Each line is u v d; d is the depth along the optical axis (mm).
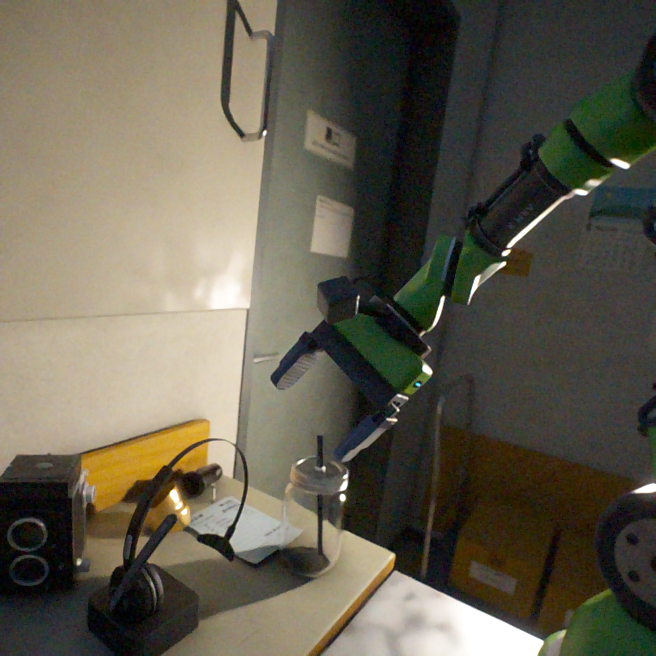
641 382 1644
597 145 279
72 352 633
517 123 1749
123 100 465
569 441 1800
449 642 535
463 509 2063
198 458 851
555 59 1652
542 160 308
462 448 2030
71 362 635
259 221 882
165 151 519
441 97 1480
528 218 336
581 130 282
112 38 441
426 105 1509
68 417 650
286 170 1125
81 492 540
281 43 822
